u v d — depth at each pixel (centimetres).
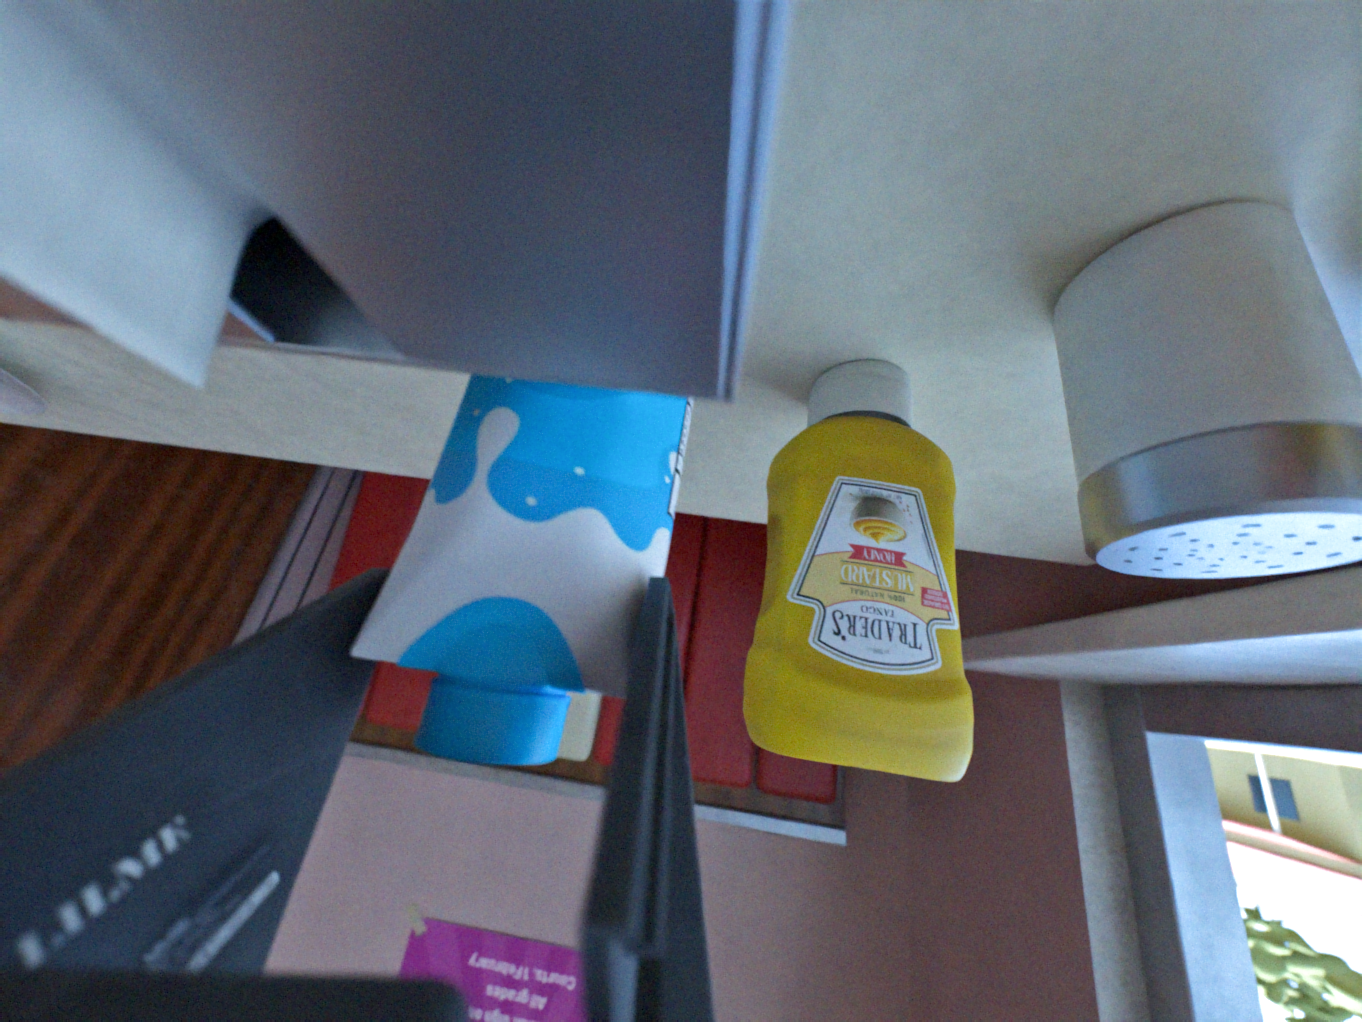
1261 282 9.8
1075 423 12.3
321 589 98.4
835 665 13.5
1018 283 13.5
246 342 7.0
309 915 78.7
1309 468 8.3
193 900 6.4
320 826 83.2
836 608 14.1
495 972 75.1
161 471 76.3
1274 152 9.8
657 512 11.4
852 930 76.1
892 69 9.5
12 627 62.2
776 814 76.4
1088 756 48.6
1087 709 50.1
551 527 9.7
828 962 74.7
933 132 10.4
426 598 9.0
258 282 7.4
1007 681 59.8
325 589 98.4
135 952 5.7
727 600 83.9
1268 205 10.5
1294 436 8.6
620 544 10.3
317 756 8.5
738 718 79.3
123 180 5.1
